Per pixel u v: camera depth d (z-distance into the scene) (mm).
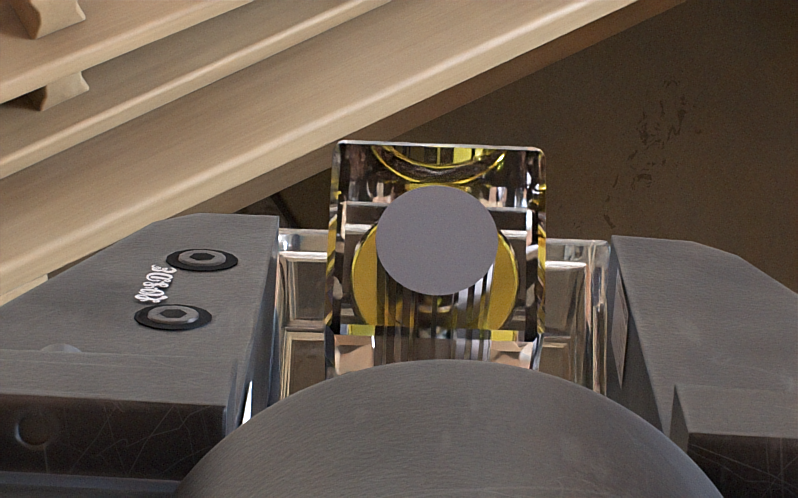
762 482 213
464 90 1492
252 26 1137
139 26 1072
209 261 272
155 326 250
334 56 1147
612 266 291
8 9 1073
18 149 1088
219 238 283
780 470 212
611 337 284
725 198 1634
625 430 193
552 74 1687
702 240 1613
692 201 1631
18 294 1094
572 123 1663
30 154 1091
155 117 1120
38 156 1096
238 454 193
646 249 289
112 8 1077
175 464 213
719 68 1699
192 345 246
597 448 185
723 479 213
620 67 1694
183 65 1121
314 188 1619
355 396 192
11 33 1065
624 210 1624
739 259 287
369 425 185
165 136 1114
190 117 1122
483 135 1652
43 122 1097
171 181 1100
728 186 1640
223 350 245
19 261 1072
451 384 192
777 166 1652
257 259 276
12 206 1087
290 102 1130
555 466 178
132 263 272
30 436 213
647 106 1676
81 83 1101
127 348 244
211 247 279
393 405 188
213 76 1128
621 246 289
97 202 1091
